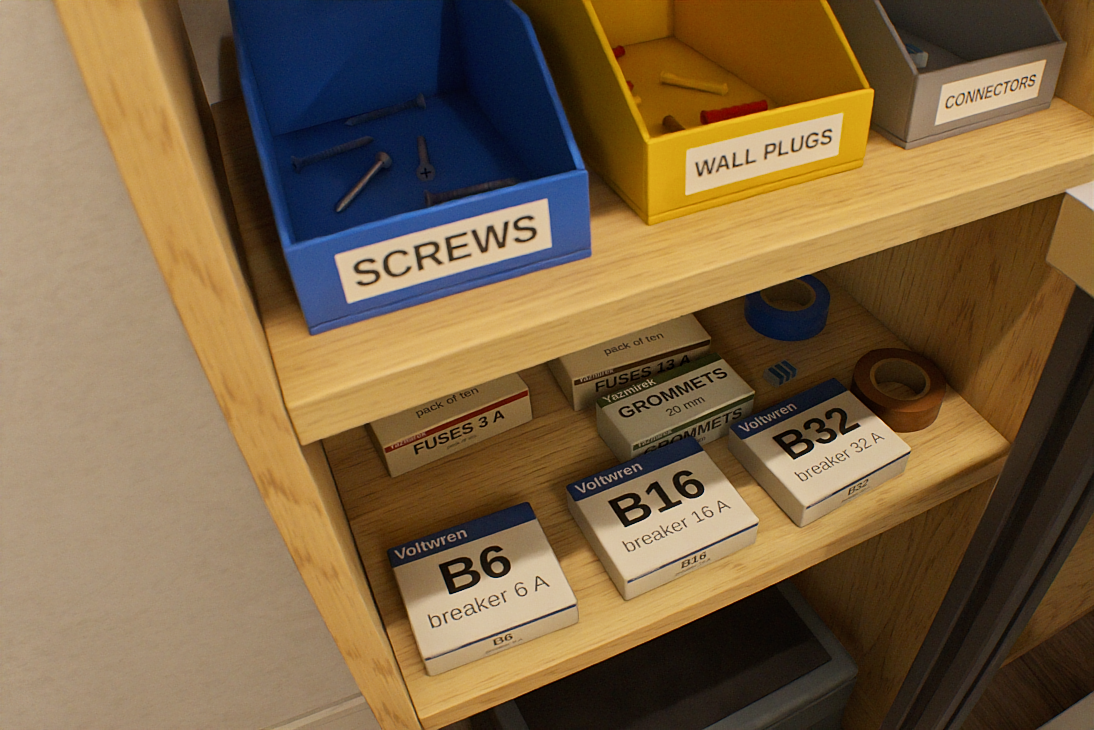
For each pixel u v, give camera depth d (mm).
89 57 175
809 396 541
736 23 399
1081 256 274
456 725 943
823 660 728
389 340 289
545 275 310
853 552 774
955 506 609
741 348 610
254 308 287
